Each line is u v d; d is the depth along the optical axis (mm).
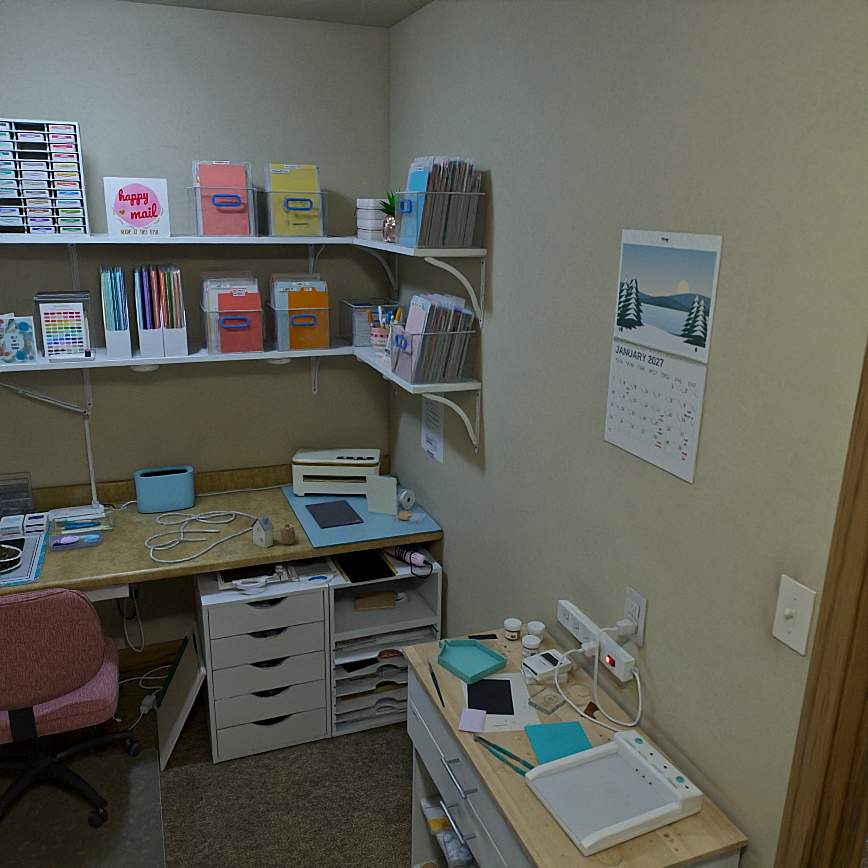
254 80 2744
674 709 1600
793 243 1215
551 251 1906
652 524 1617
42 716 2227
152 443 2957
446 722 1712
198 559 2507
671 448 1530
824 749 1225
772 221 1250
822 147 1150
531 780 1502
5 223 2373
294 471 3008
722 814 1457
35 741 2404
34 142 2369
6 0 2430
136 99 2630
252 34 2702
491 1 2090
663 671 1624
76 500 2893
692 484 1488
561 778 1509
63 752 2481
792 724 1301
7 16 2442
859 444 1117
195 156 2742
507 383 2194
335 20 2752
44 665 2121
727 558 1414
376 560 2790
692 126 1405
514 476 2202
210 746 2724
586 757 1551
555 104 1832
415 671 1891
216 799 2484
